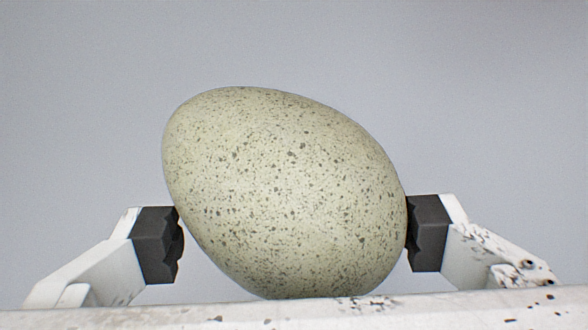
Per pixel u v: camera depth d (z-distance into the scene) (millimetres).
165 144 115
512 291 82
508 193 324
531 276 95
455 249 114
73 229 333
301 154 102
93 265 104
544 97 337
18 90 357
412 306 80
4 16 371
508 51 346
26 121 351
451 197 124
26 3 373
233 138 104
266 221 99
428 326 75
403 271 316
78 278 101
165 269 120
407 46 350
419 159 332
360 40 353
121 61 358
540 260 99
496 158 329
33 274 327
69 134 348
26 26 368
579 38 345
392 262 115
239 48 356
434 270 123
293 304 82
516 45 346
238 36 358
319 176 100
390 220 109
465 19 352
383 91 343
